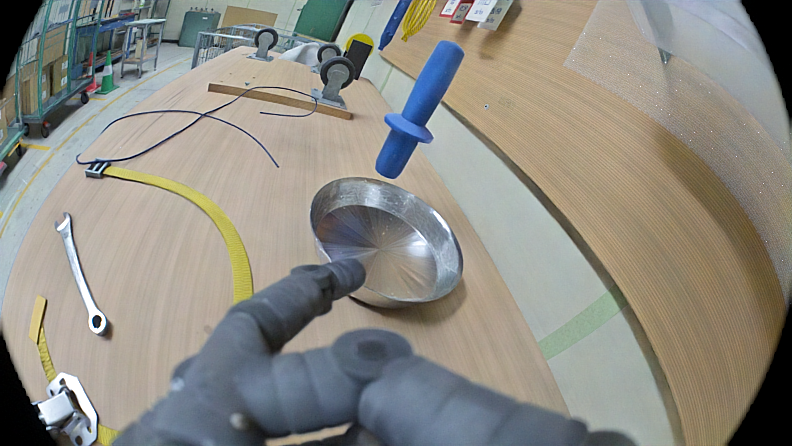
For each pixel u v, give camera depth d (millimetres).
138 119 221
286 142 338
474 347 211
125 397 57
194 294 138
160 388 79
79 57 871
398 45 759
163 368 89
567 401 188
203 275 152
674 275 119
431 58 219
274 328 57
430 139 262
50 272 54
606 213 197
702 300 85
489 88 371
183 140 241
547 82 270
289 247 211
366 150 427
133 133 200
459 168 442
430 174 467
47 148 466
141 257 128
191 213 182
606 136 199
